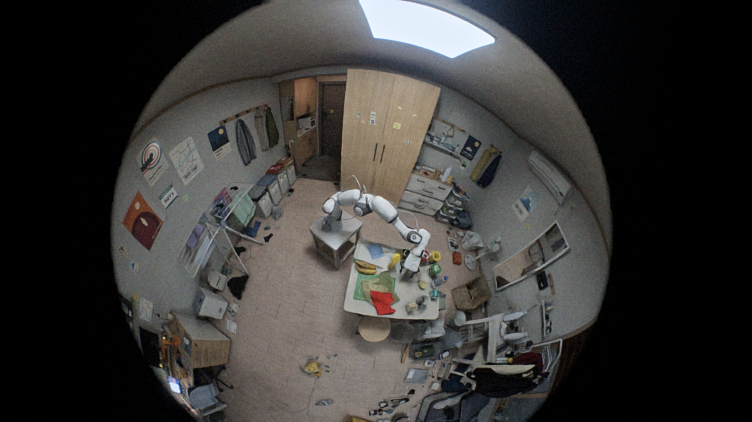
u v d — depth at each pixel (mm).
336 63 909
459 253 2046
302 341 1195
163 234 394
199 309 673
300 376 916
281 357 1012
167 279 400
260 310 1291
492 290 1532
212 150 834
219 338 749
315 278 1673
